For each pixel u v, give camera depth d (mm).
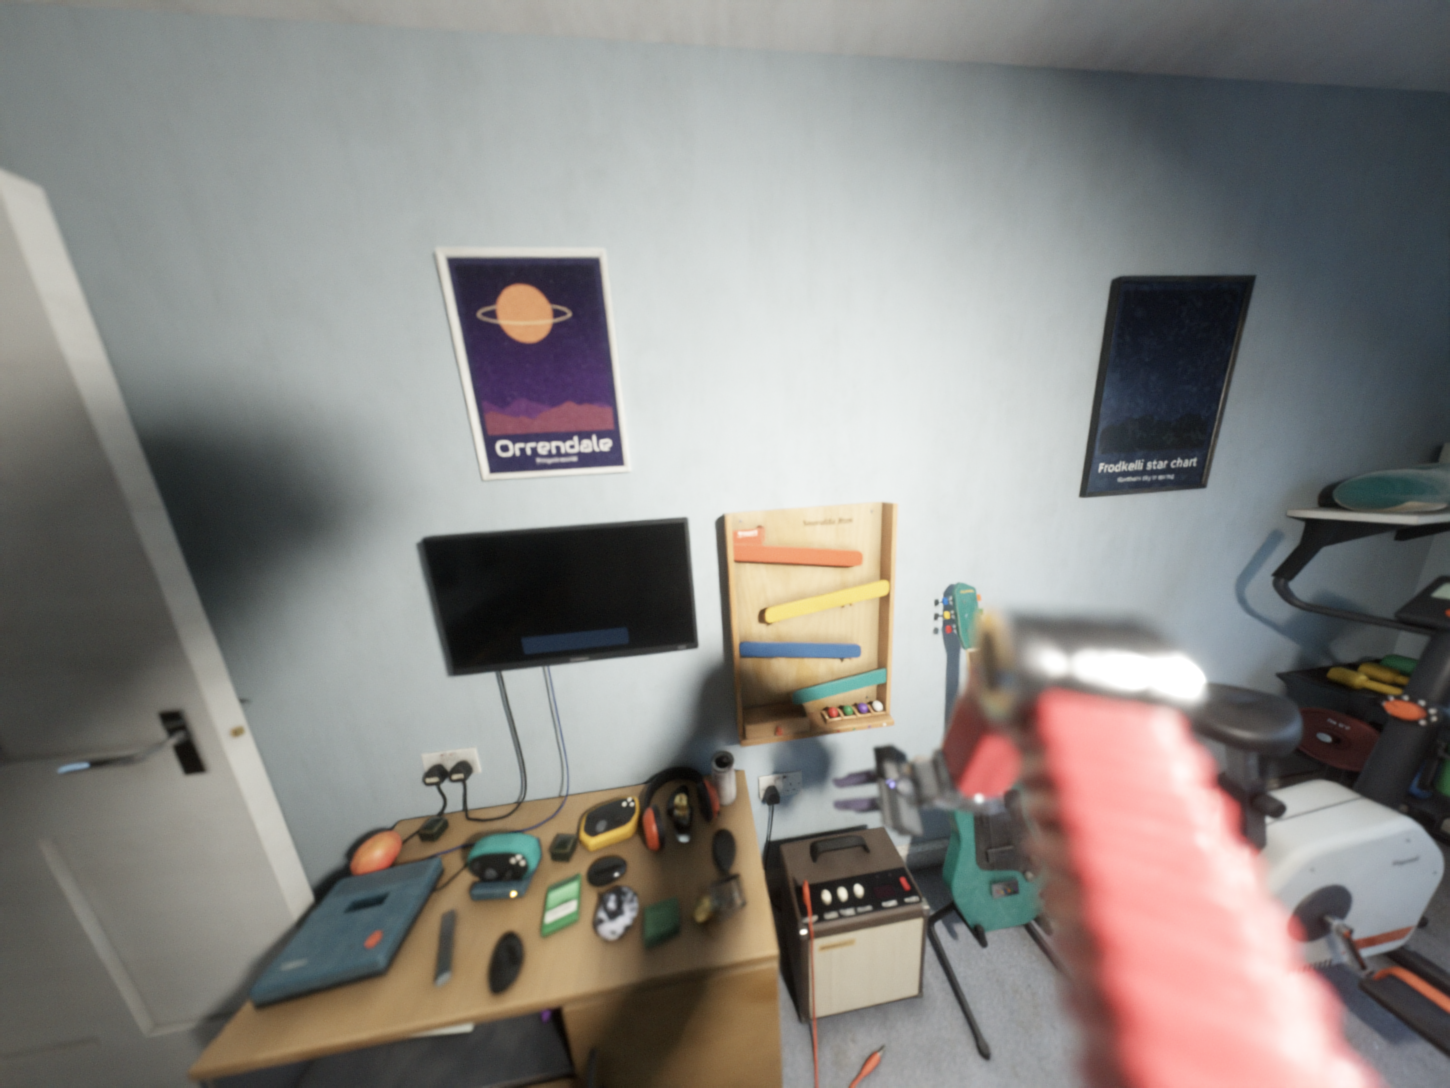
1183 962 157
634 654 829
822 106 732
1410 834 755
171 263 661
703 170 730
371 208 679
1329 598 1163
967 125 770
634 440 816
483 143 680
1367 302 967
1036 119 784
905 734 1070
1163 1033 149
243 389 711
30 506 560
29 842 646
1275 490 1054
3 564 570
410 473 776
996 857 887
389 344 725
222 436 722
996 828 898
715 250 760
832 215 774
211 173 643
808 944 793
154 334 678
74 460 543
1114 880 177
